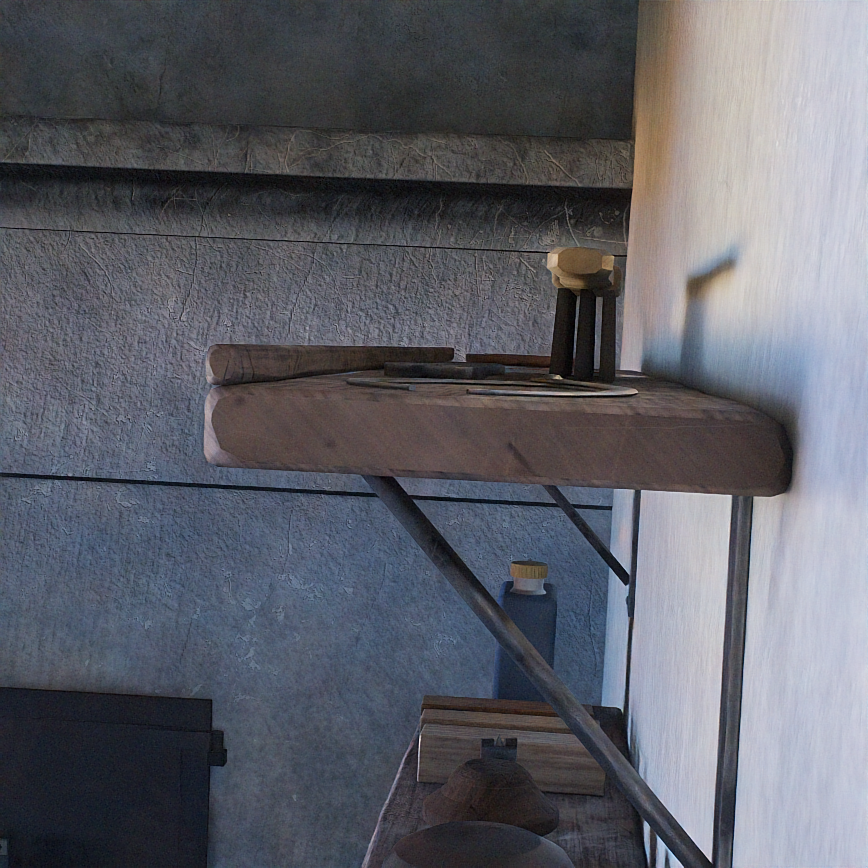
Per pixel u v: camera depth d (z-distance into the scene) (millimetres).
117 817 2000
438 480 1942
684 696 791
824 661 397
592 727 573
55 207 1933
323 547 1962
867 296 366
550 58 1986
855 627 359
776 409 509
